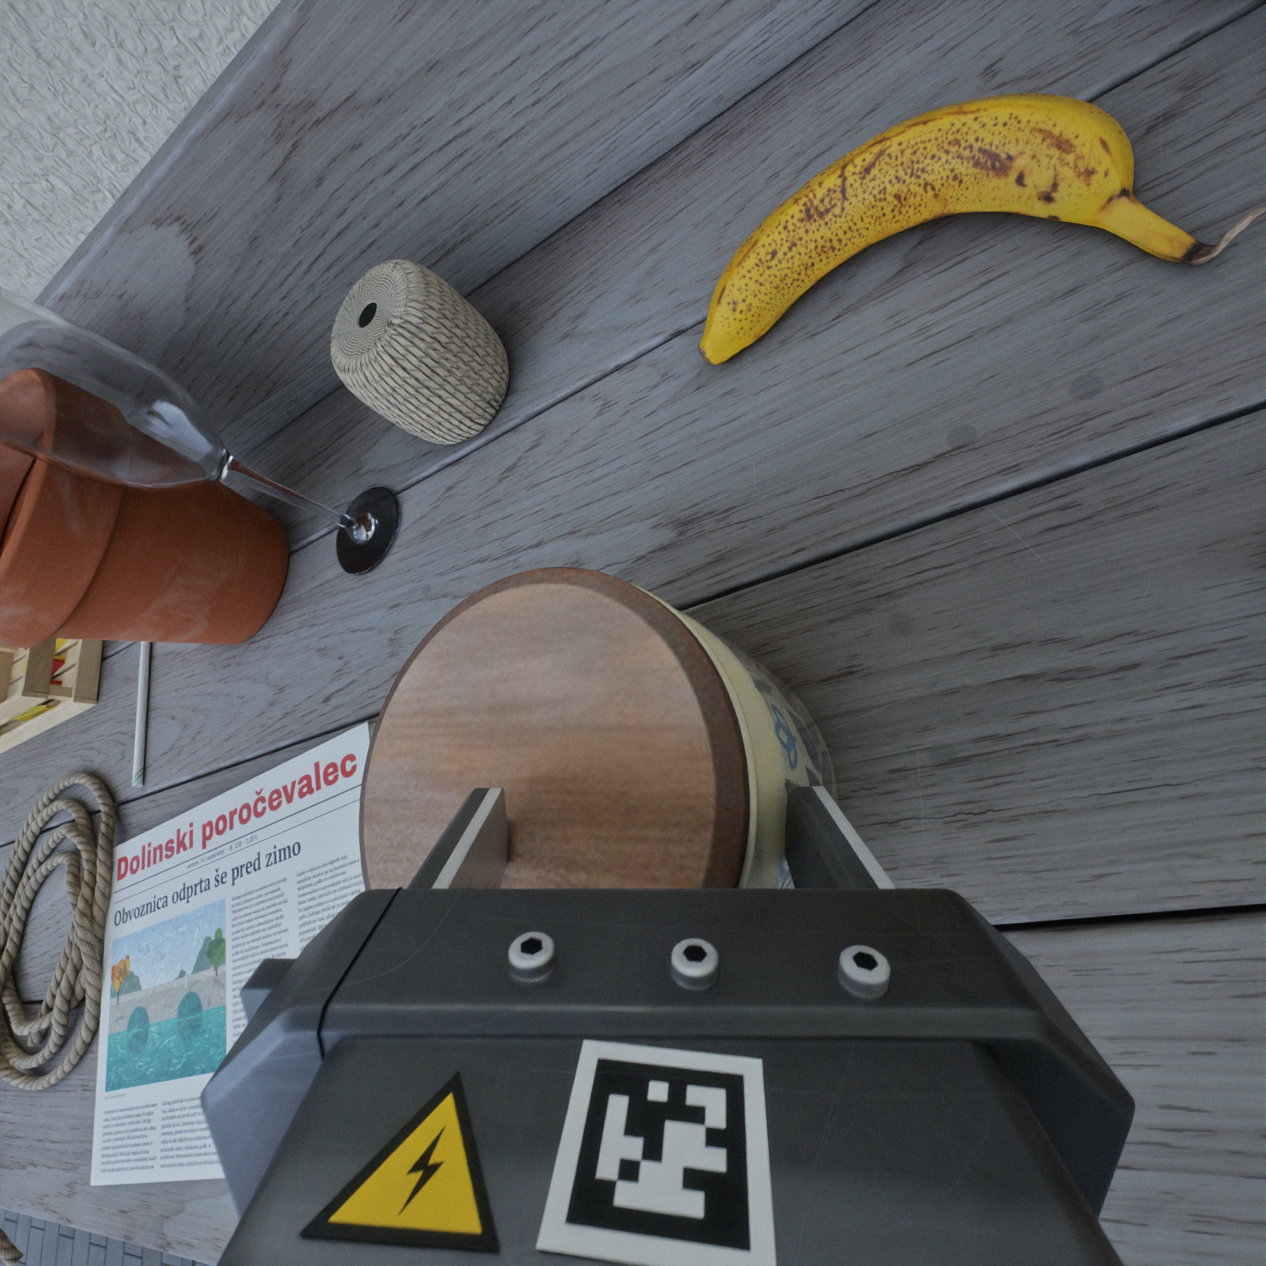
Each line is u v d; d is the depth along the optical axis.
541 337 0.349
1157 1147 0.165
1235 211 0.198
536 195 0.338
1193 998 0.168
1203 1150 0.161
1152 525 0.193
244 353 0.406
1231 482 0.185
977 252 0.236
